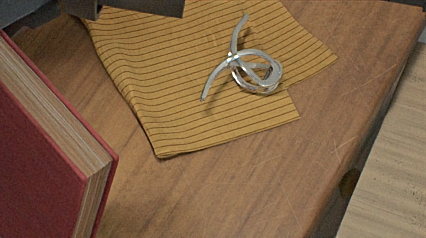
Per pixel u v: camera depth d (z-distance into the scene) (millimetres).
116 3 469
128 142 894
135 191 865
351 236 873
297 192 853
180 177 870
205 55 941
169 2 459
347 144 877
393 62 924
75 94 928
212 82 894
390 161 913
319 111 899
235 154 879
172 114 905
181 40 953
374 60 926
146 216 850
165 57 943
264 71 925
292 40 944
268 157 875
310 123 892
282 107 901
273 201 850
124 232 843
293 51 938
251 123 894
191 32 958
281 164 870
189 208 852
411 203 887
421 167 907
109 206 858
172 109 909
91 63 948
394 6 961
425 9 473
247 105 904
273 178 863
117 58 931
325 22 956
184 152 884
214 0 978
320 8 966
